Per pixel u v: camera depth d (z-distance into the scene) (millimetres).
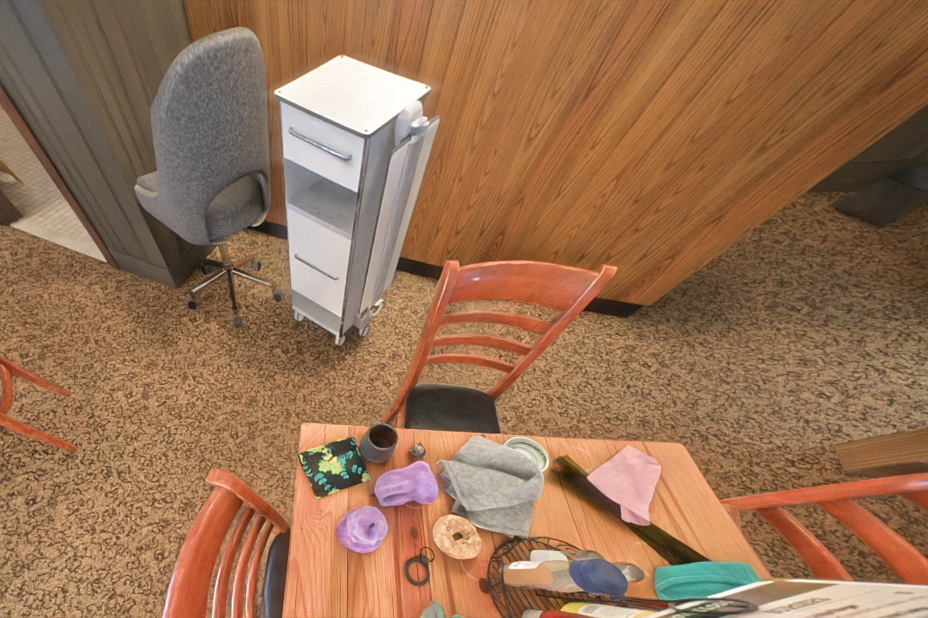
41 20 1148
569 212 1560
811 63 1176
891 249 2068
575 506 567
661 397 1626
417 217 1778
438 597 492
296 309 1752
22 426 1214
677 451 622
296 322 1849
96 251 2072
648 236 1555
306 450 584
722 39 1170
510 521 520
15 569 1200
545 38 1239
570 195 1514
